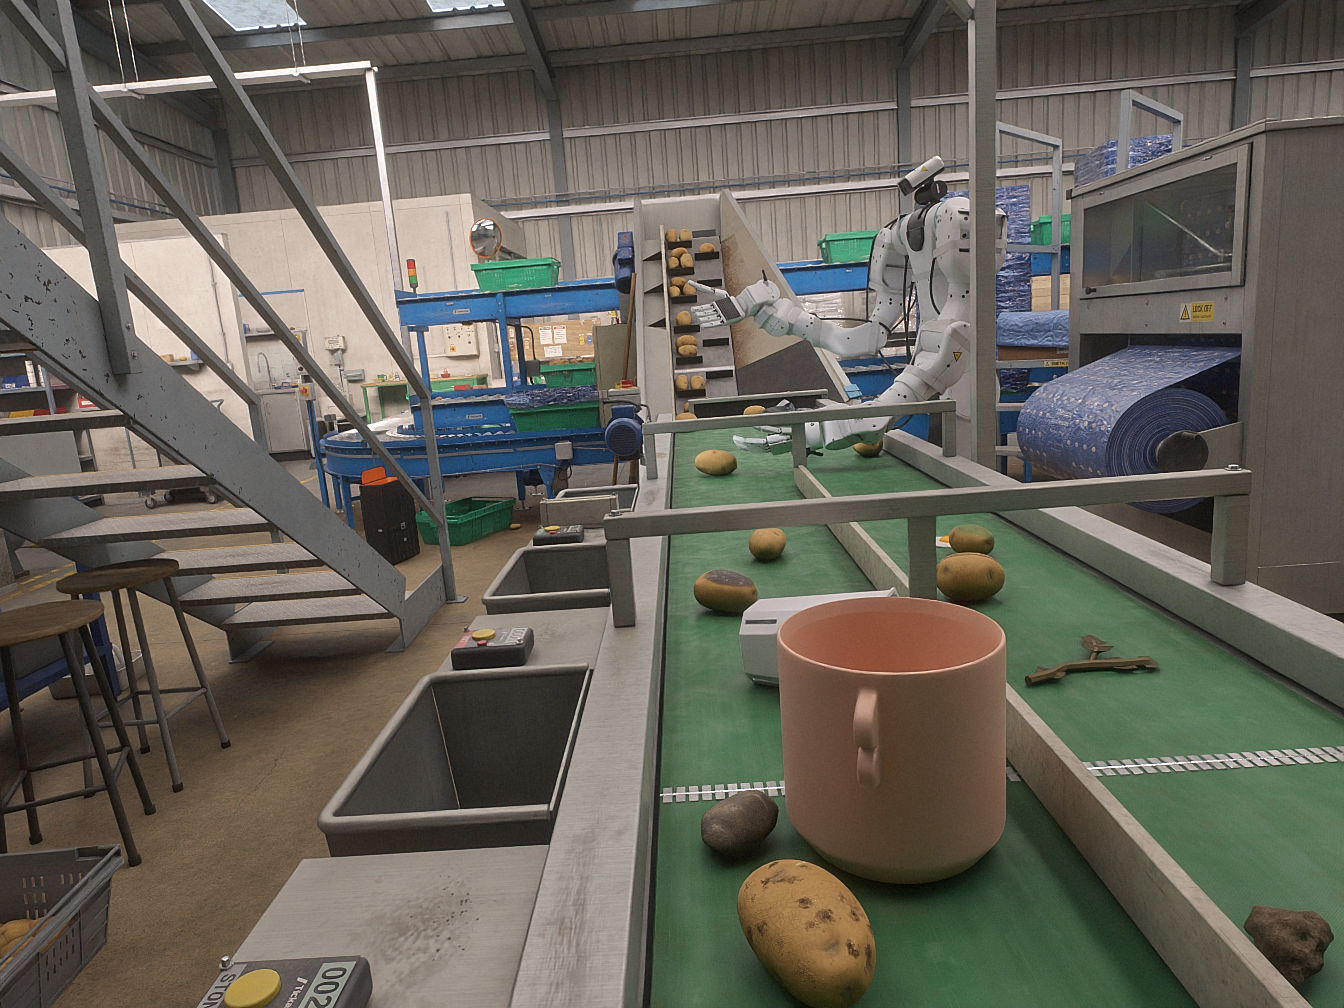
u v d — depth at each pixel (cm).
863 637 65.1
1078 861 56.1
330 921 50.2
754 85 1380.6
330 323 1100.1
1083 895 52.9
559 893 49.2
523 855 55.2
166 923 188.4
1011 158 1395.4
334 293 1092.4
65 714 311.7
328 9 1151.5
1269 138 255.5
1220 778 64.4
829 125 1393.2
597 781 61.4
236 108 241.0
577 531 136.3
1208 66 1361.9
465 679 82.8
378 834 58.4
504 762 84.7
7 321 155.1
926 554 92.1
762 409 329.9
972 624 60.0
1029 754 64.0
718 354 447.8
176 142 1311.6
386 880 53.8
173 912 192.0
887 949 49.7
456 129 1403.0
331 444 600.5
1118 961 47.4
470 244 1047.4
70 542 252.6
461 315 611.4
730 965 49.4
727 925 52.8
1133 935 49.2
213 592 321.3
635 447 311.0
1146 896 48.0
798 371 416.0
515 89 1388.8
